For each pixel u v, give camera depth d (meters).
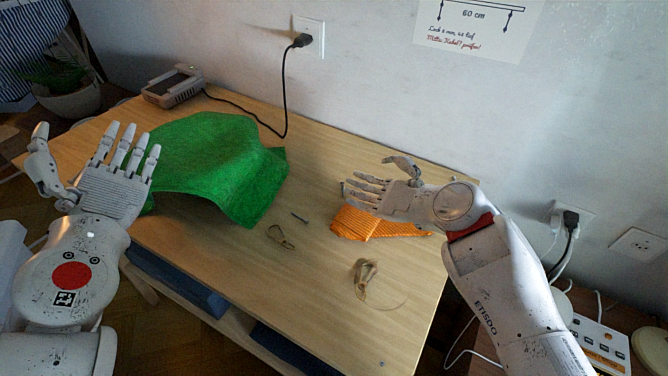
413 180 0.571
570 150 0.720
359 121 0.881
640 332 0.767
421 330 0.527
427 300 0.563
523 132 0.683
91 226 0.336
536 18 0.553
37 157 0.350
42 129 0.371
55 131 1.143
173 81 0.969
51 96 1.195
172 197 0.708
